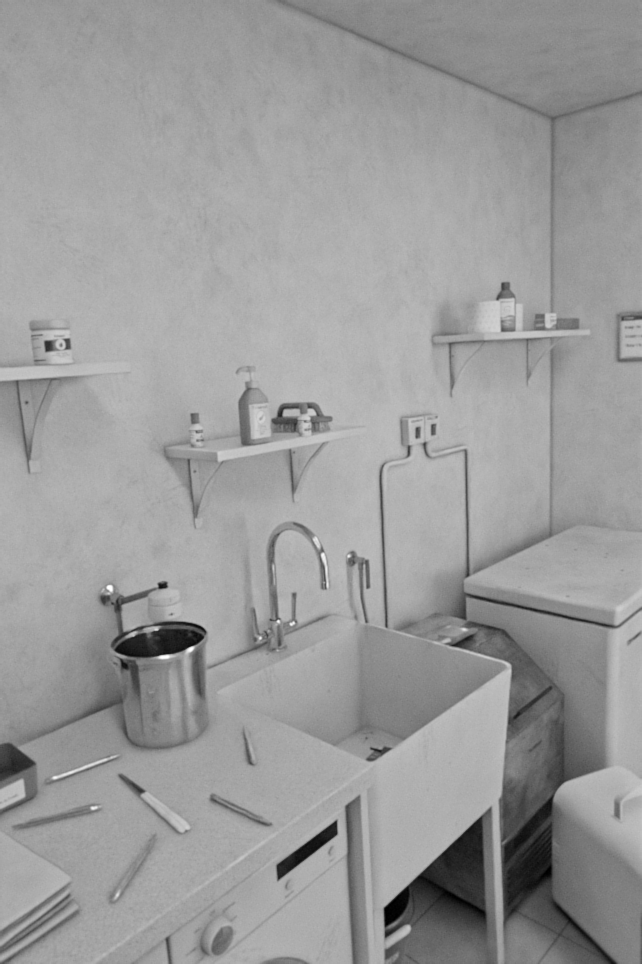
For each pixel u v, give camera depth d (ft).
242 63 5.680
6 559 4.646
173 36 5.211
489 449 8.955
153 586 5.489
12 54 4.409
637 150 8.738
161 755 4.346
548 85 8.178
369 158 6.865
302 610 6.724
